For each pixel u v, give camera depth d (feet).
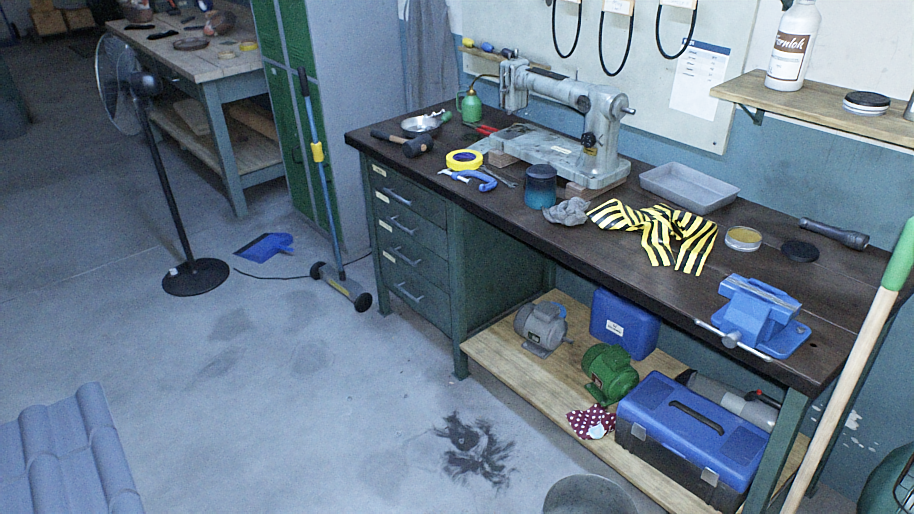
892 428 5.708
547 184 5.665
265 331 8.939
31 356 8.658
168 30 12.798
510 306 8.285
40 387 8.136
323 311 9.284
